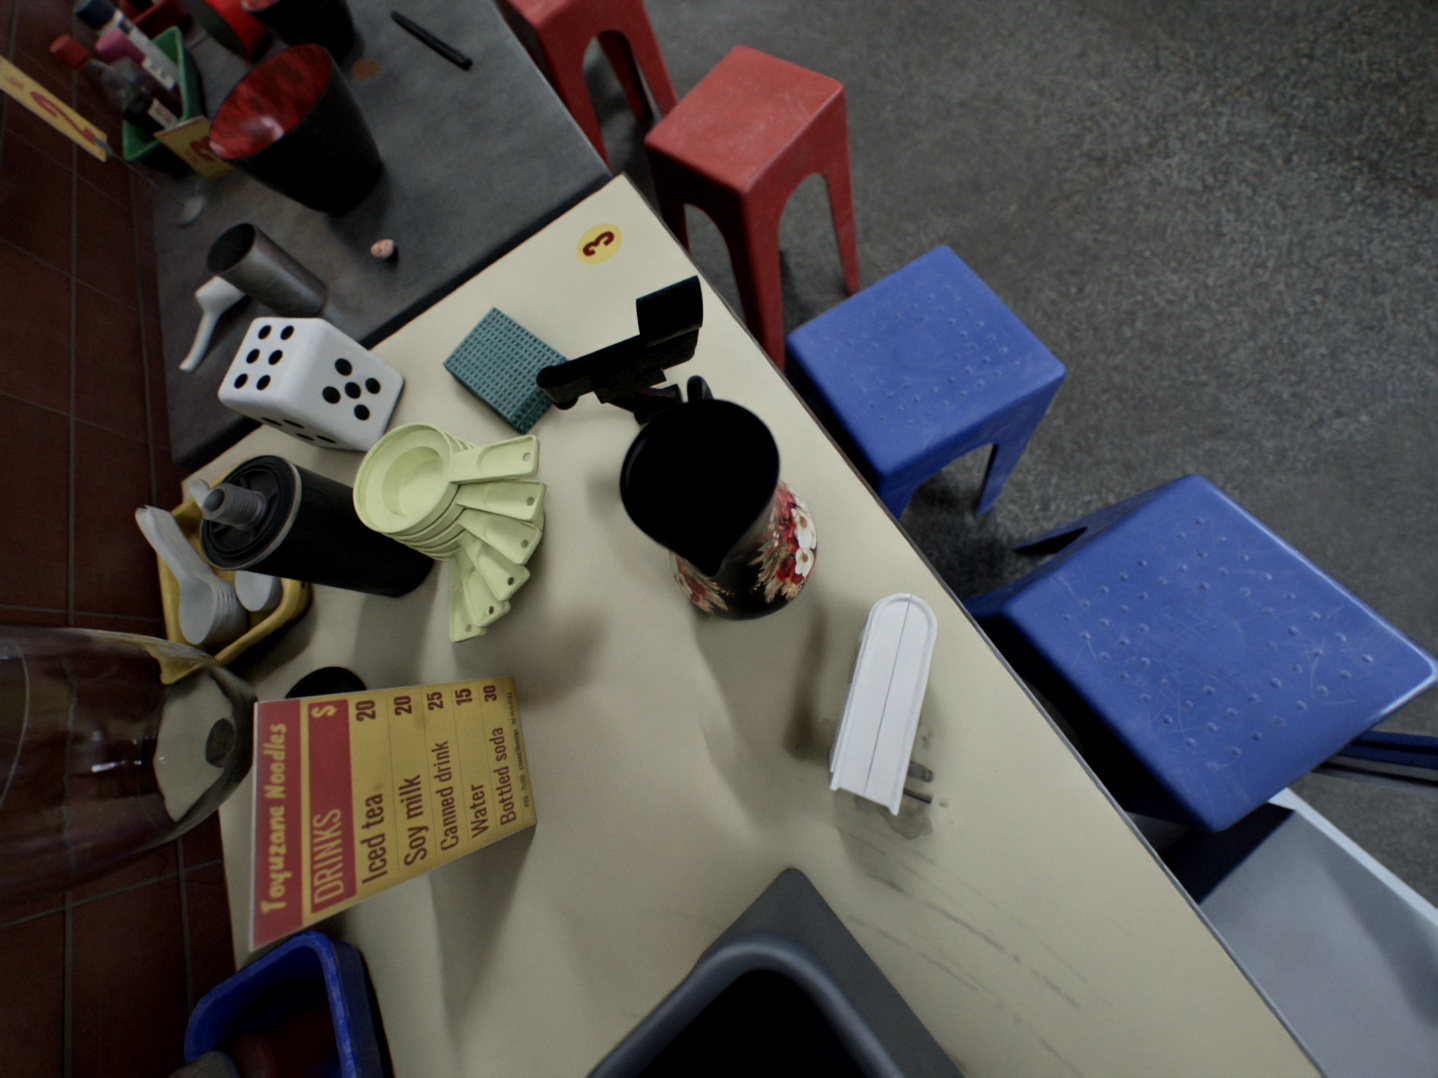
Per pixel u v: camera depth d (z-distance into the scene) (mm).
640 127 1574
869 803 279
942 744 278
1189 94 1137
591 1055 278
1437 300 902
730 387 379
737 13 1614
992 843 260
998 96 1267
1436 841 714
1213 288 1004
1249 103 1096
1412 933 528
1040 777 263
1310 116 1054
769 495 186
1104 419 986
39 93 537
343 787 242
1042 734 268
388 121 606
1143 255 1059
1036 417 656
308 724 241
